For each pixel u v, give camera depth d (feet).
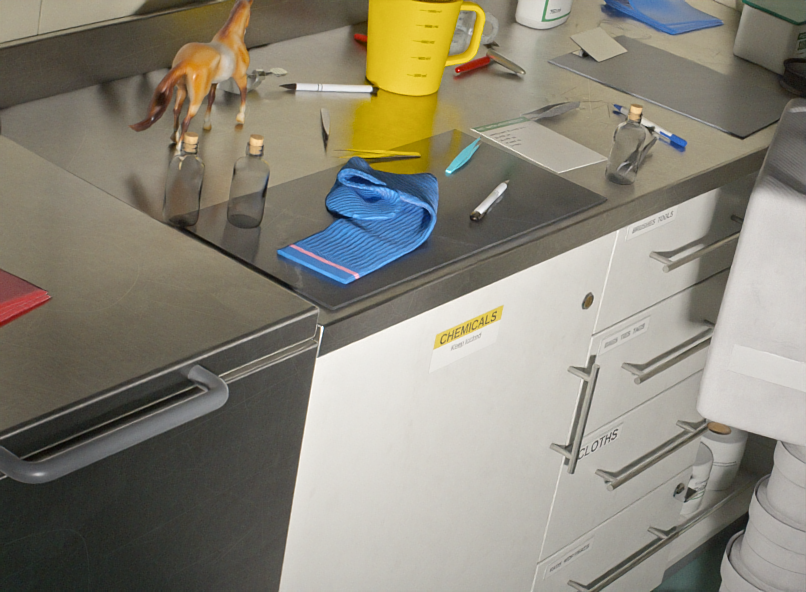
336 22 8.930
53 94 7.497
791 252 6.808
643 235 8.239
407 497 7.384
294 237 6.815
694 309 9.027
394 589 7.593
